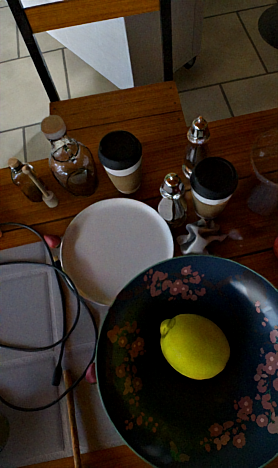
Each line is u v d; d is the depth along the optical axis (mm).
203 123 439
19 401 437
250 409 375
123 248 501
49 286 494
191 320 383
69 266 496
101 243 507
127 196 543
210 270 415
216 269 413
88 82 1619
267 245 493
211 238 466
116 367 382
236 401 392
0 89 1650
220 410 390
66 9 778
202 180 422
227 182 420
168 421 376
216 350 370
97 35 1286
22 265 510
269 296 393
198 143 461
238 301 418
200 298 436
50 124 413
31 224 538
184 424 377
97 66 1484
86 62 1544
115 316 394
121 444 410
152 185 547
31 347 463
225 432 364
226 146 565
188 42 1402
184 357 365
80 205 544
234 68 1582
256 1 1756
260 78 1546
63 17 794
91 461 406
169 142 577
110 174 476
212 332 379
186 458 339
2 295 495
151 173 556
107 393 361
